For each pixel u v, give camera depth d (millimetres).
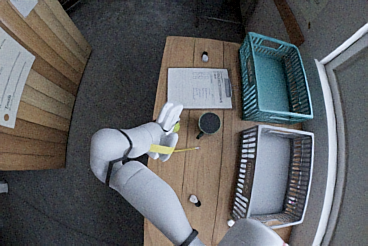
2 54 412
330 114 499
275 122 671
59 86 1186
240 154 645
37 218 1162
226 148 661
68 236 1170
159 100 694
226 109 692
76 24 1769
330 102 511
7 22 338
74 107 1492
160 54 1640
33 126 884
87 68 1593
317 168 547
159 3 1842
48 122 1083
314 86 609
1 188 1013
